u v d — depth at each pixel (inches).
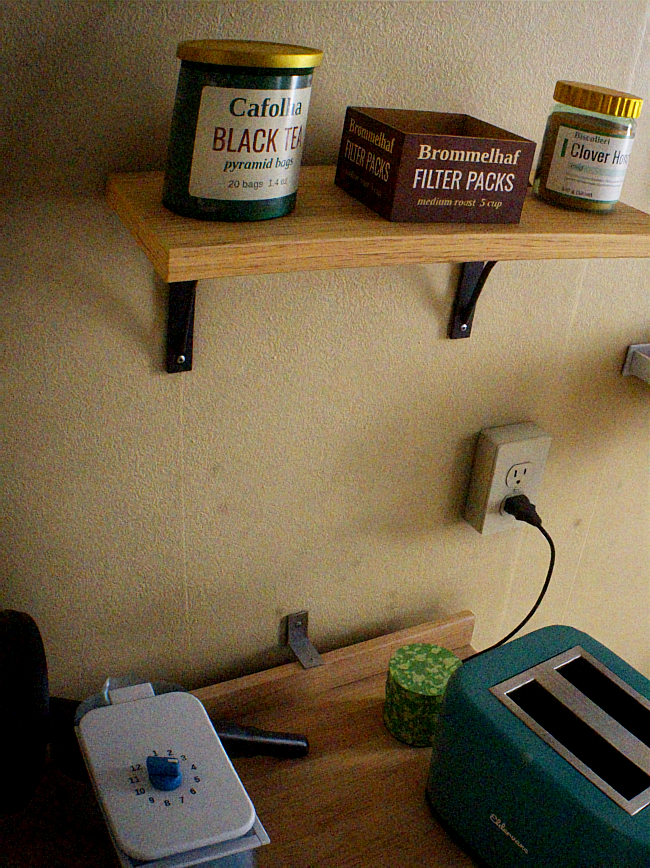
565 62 29.75
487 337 34.30
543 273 34.48
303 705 34.59
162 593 29.72
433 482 36.37
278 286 27.13
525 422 38.09
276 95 18.08
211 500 29.40
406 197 21.29
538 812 25.93
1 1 16.90
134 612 29.19
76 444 24.66
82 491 25.56
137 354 24.80
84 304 22.74
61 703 23.51
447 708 28.46
